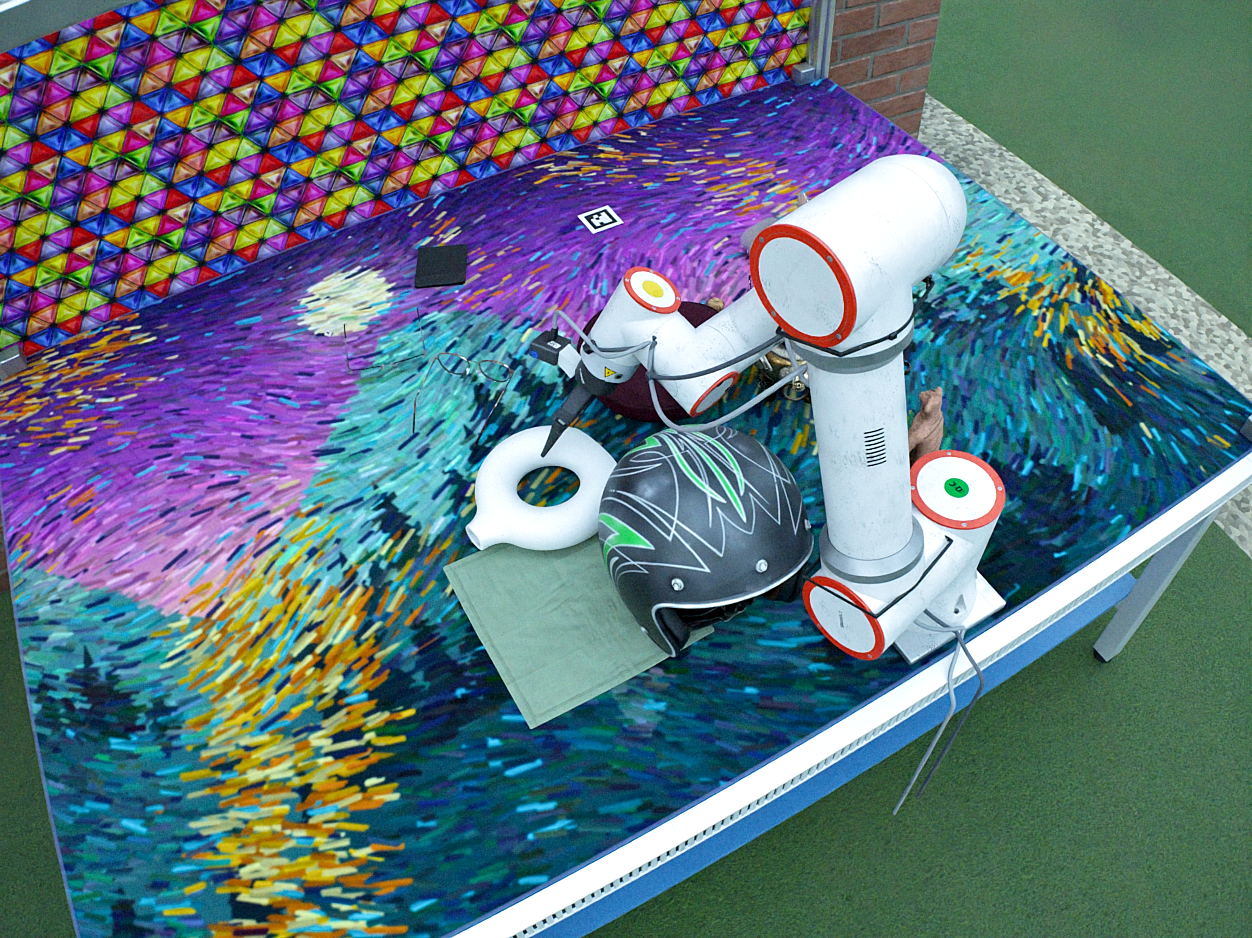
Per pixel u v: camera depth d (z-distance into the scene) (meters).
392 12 1.596
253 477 1.452
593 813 1.109
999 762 1.909
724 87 2.084
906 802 1.867
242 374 1.598
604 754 1.155
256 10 1.470
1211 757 1.877
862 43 2.392
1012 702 1.992
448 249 1.773
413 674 1.232
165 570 1.346
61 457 1.495
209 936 1.017
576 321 1.646
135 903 1.039
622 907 1.540
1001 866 1.771
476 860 1.076
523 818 1.107
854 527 0.987
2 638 2.165
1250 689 1.969
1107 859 1.761
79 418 1.550
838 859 1.802
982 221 1.798
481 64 1.756
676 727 1.175
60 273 1.594
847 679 1.206
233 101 1.559
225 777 1.143
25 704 2.050
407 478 1.440
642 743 1.163
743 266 1.725
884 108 2.593
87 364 1.636
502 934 1.023
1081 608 1.862
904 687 1.198
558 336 1.336
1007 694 2.005
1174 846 1.764
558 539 1.309
